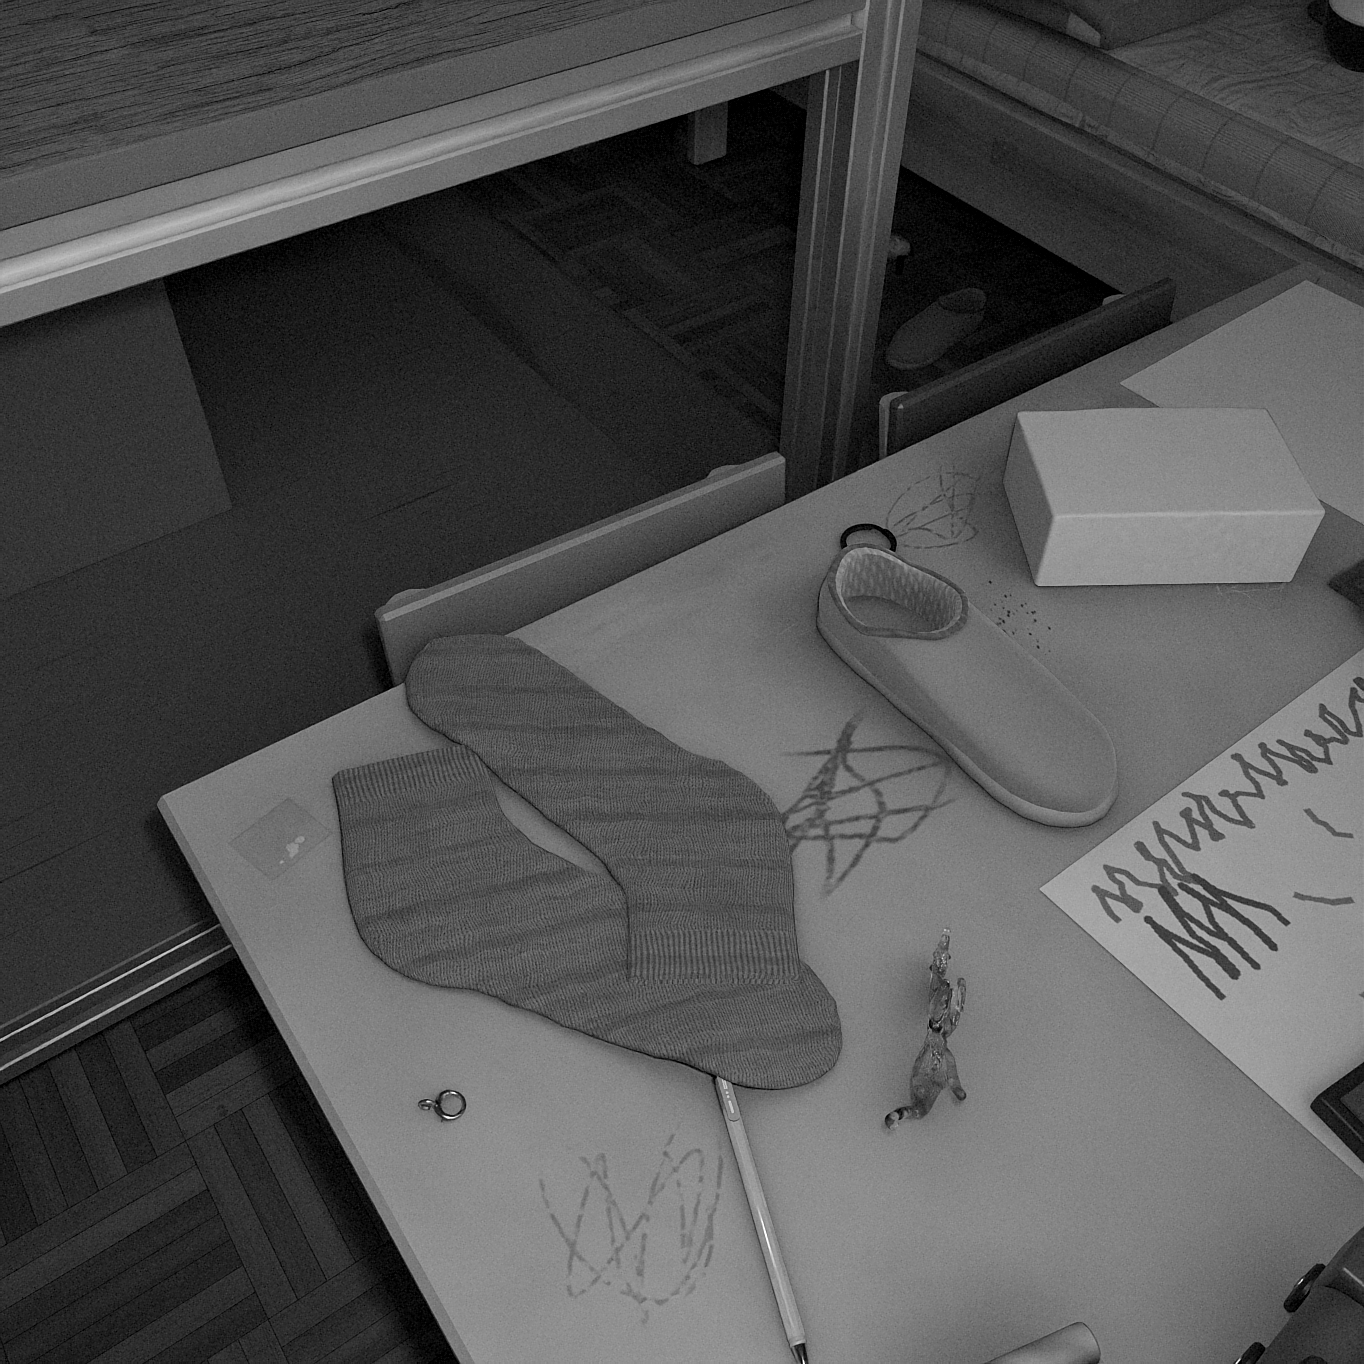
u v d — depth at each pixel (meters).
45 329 0.977
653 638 0.699
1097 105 1.329
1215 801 0.627
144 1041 1.080
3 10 0.637
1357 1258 0.433
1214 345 0.891
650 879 0.582
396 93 0.597
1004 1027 0.547
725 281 1.890
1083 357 0.893
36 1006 0.840
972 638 0.638
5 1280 0.952
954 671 0.630
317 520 1.165
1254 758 0.645
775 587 0.727
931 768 0.640
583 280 1.889
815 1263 0.482
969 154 1.459
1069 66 1.343
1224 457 0.724
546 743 0.638
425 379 1.313
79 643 1.060
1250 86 1.259
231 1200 0.992
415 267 1.458
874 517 0.768
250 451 1.232
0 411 0.995
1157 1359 0.460
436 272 1.888
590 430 1.257
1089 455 0.725
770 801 0.616
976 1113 0.521
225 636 1.066
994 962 0.568
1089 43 1.318
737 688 0.675
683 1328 0.466
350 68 0.594
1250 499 0.699
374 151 0.620
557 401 1.289
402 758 0.632
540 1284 0.476
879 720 0.661
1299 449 0.813
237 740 0.992
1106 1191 0.500
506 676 0.668
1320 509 0.695
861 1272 0.480
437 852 0.595
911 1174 0.504
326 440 1.244
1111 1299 0.474
